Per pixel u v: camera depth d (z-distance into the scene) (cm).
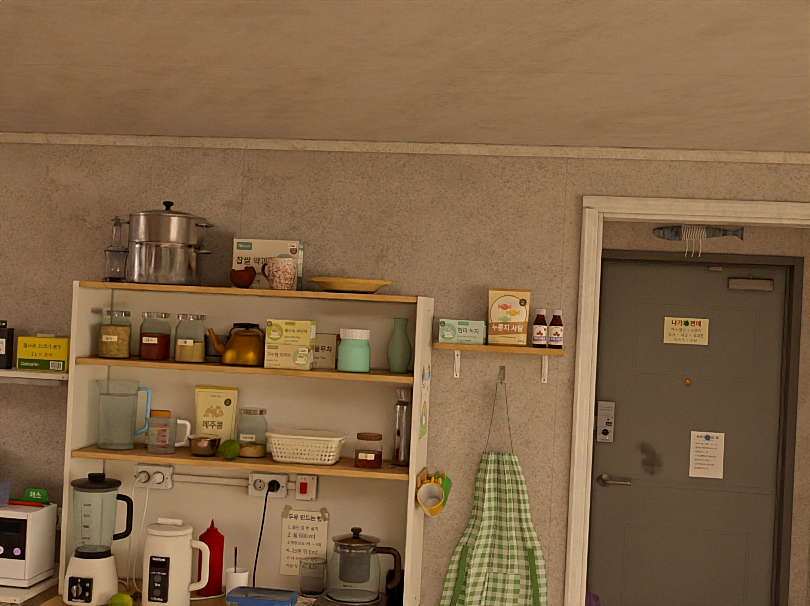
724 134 309.2
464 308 349.4
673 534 507.0
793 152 332.7
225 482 355.5
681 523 506.6
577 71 238.7
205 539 344.5
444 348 337.1
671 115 284.5
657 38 207.5
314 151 357.1
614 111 282.8
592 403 342.8
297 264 343.2
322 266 356.2
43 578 341.2
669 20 194.7
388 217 353.3
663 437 508.2
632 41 210.7
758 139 314.8
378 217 353.7
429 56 231.3
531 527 342.8
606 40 210.9
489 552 345.8
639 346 510.3
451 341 340.3
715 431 504.9
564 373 344.6
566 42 213.9
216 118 323.3
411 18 201.7
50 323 369.4
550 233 345.7
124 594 322.5
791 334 489.4
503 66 237.3
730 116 282.0
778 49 211.4
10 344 359.0
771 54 215.5
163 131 353.5
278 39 222.6
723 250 495.2
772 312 501.9
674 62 226.1
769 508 501.0
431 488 327.5
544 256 345.9
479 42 217.2
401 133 334.8
